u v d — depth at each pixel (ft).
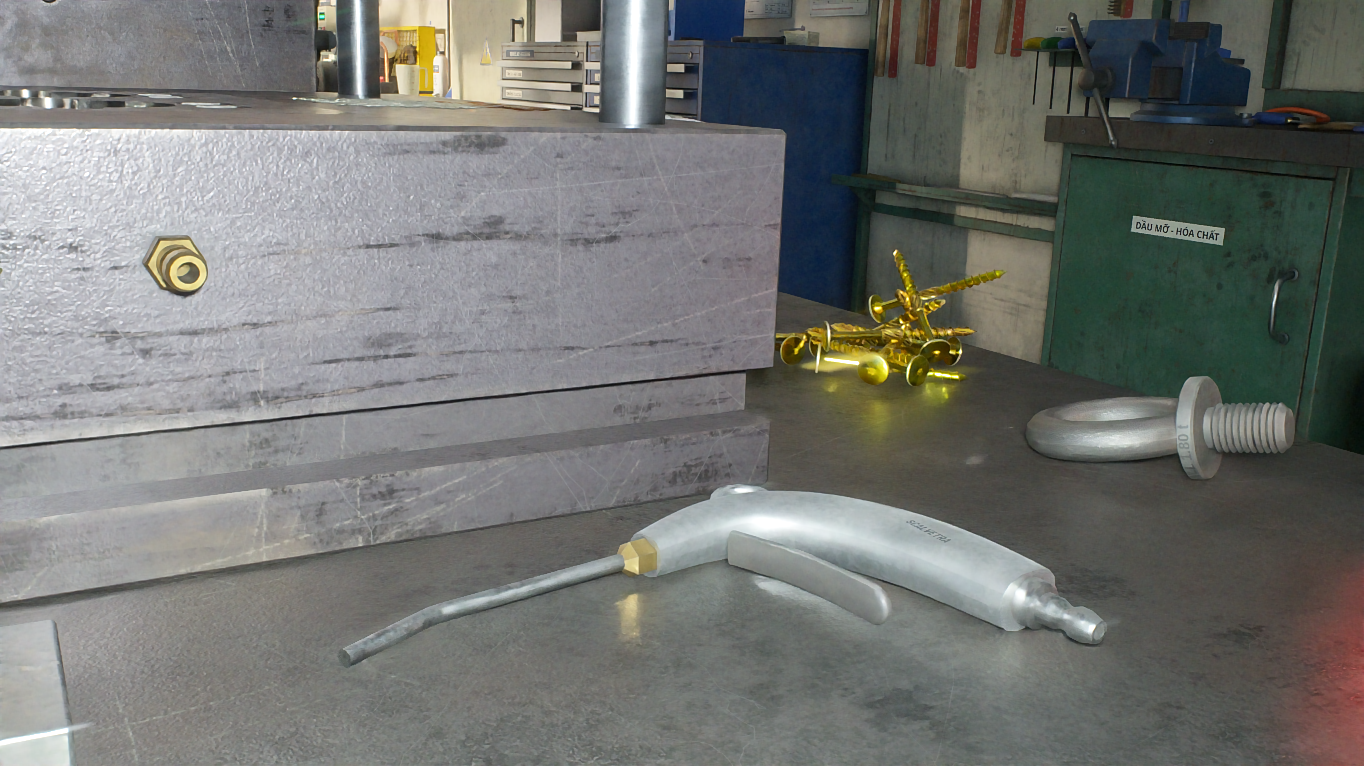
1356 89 8.672
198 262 1.310
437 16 23.665
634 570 1.496
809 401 2.396
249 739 1.132
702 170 1.709
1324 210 6.722
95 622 1.353
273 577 1.489
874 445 2.122
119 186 1.344
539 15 17.471
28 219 1.307
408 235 1.520
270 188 1.425
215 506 1.474
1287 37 9.072
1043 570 1.417
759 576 1.546
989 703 1.248
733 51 12.266
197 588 1.450
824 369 2.666
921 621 1.433
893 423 2.263
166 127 1.357
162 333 1.400
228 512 1.483
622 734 1.165
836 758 1.136
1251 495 1.928
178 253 1.304
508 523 1.681
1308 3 8.911
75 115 1.461
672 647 1.346
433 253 1.541
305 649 1.310
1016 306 11.708
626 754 1.130
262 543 1.513
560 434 1.767
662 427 1.821
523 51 15.606
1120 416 2.155
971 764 1.134
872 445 2.121
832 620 1.427
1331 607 1.513
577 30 17.504
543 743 1.144
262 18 3.662
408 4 24.957
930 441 2.157
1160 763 1.147
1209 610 1.492
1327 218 6.716
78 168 1.320
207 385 1.438
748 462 1.862
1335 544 1.728
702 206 1.722
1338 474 2.052
